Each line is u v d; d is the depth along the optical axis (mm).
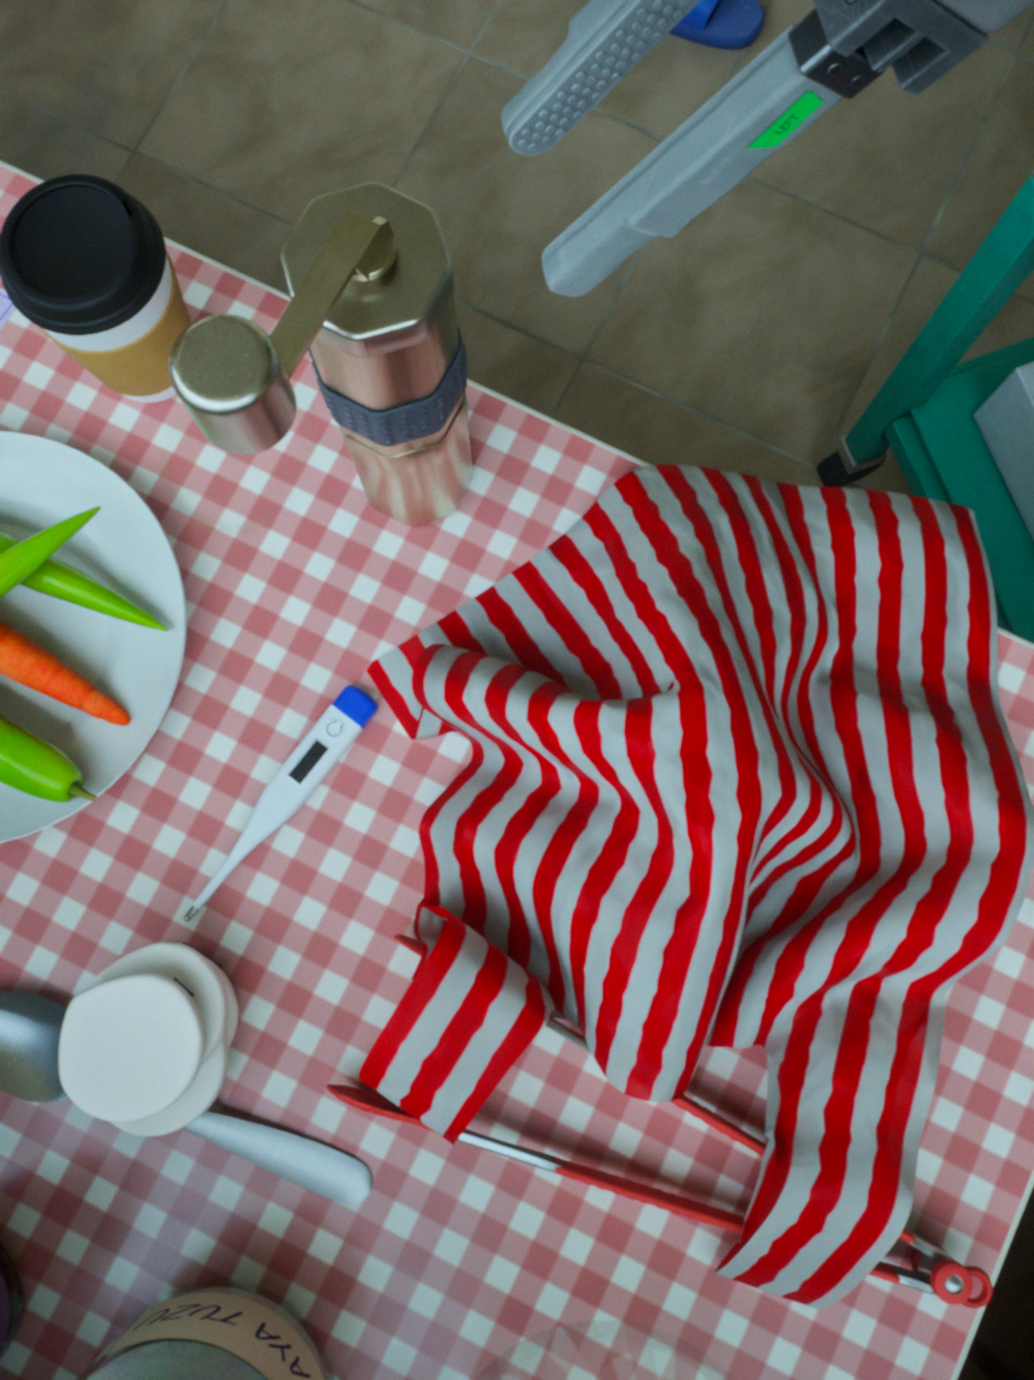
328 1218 495
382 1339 486
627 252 341
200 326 310
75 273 460
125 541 533
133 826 525
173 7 1446
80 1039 451
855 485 1335
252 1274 491
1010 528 1094
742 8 1421
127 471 556
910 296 1376
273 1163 495
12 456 539
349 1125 502
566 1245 493
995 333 1368
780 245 1388
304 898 519
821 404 1351
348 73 1429
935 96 1425
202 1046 454
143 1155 500
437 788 529
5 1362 485
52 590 512
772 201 1399
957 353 1006
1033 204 803
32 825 506
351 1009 511
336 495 554
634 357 1361
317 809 527
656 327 1368
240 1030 509
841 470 1270
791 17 1444
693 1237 494
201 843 524
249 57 1433
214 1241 493
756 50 1436
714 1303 489
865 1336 487
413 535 550
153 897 519
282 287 1377
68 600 515
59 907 519
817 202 1398
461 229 1391
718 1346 486
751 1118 503
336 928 517
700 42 1432
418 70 1430
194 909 512
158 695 517
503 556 549
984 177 1405
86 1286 490
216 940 516
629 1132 502
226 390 306
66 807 508
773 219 1394
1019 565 1087
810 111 292
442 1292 490
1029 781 530
